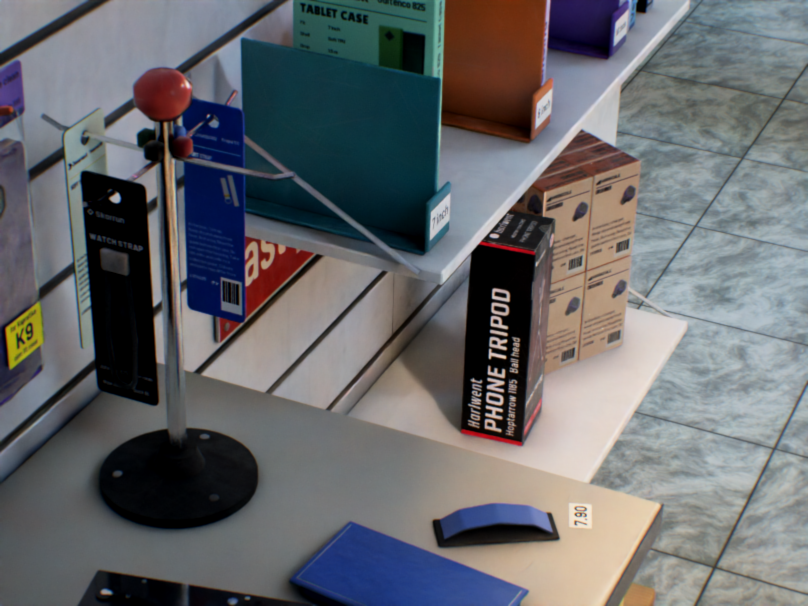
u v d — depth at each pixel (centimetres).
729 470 294.8
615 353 218.6
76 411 151.8
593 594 133.0
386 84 151.4
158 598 117.8
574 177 204.3
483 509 138.6
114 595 117.6
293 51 153.7
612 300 215.6
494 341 196.6
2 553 135.2
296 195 160.2
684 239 360.0
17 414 143.6
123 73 146.4
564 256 207.3
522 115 175.3
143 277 126.6
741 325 333.0
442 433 203.6
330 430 149.7
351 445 148.0
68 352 148.5
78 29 139.0
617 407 208.9
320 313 193.6
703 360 322.6
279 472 144.6
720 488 290.6
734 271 349.7
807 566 274.5
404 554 134.0
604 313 215.7
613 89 186.7
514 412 199.9
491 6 171.5
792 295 342.6
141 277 126.7
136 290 127.4
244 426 149.9
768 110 412.3
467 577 132.0
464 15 173.1
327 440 148.5
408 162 153.9
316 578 131.4
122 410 151.4
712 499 288.1
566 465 199.0
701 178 382.7
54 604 130.5
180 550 136.1
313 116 155.8
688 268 350.3
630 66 190.6
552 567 135.5
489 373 198.7
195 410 151.7
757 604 266.7
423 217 155.8
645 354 218.6
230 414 151.3
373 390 210.6
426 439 149.0
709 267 350.8
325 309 194.6
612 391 211.6
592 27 192.7
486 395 200.2
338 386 202.8
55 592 131.7
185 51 154.6
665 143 396.5
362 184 156.8
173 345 136.5
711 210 370.7
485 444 202.0
